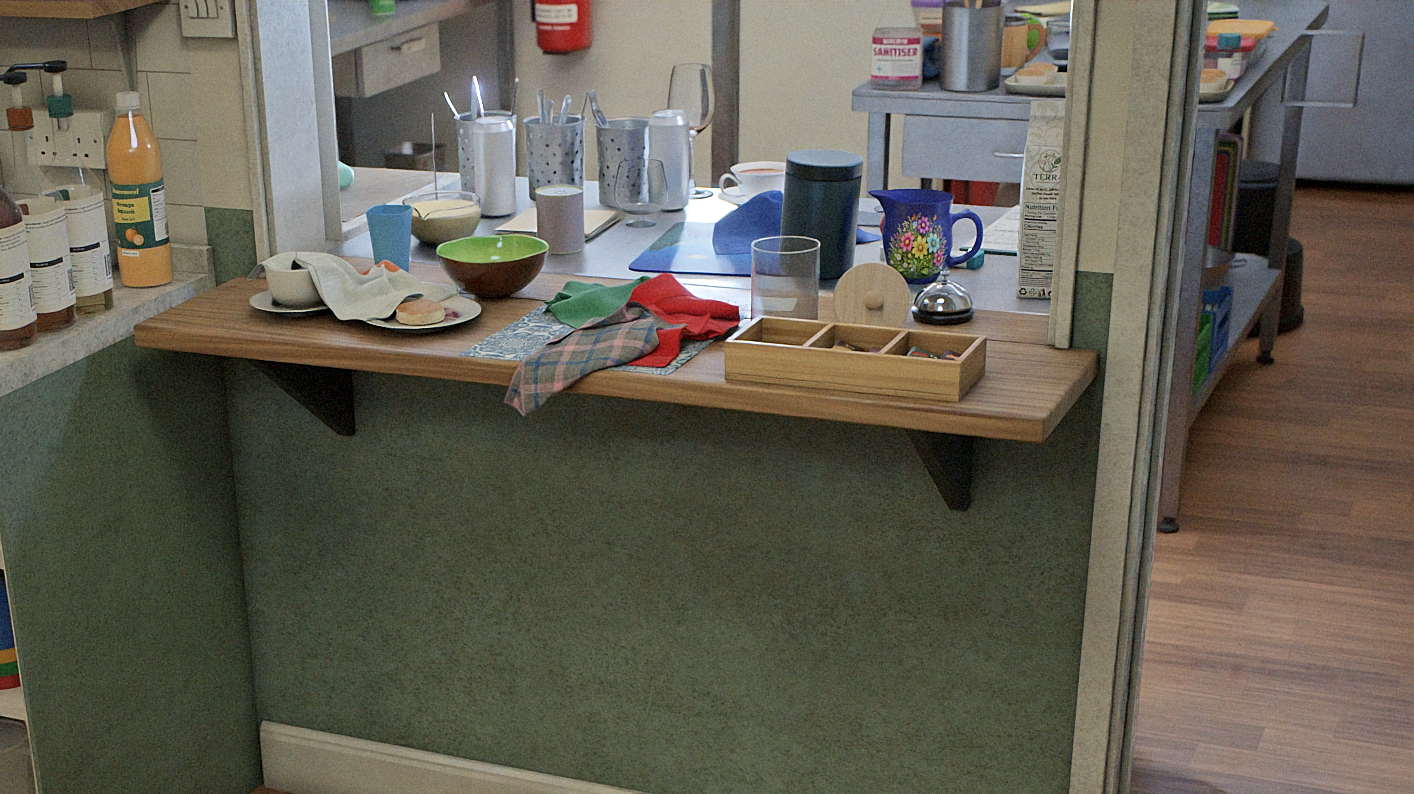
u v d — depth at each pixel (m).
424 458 3.363
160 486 3.359
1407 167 7.163
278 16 3.219
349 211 3.710
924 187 6.162
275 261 3.132
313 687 3.653
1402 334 5.842
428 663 3.523
